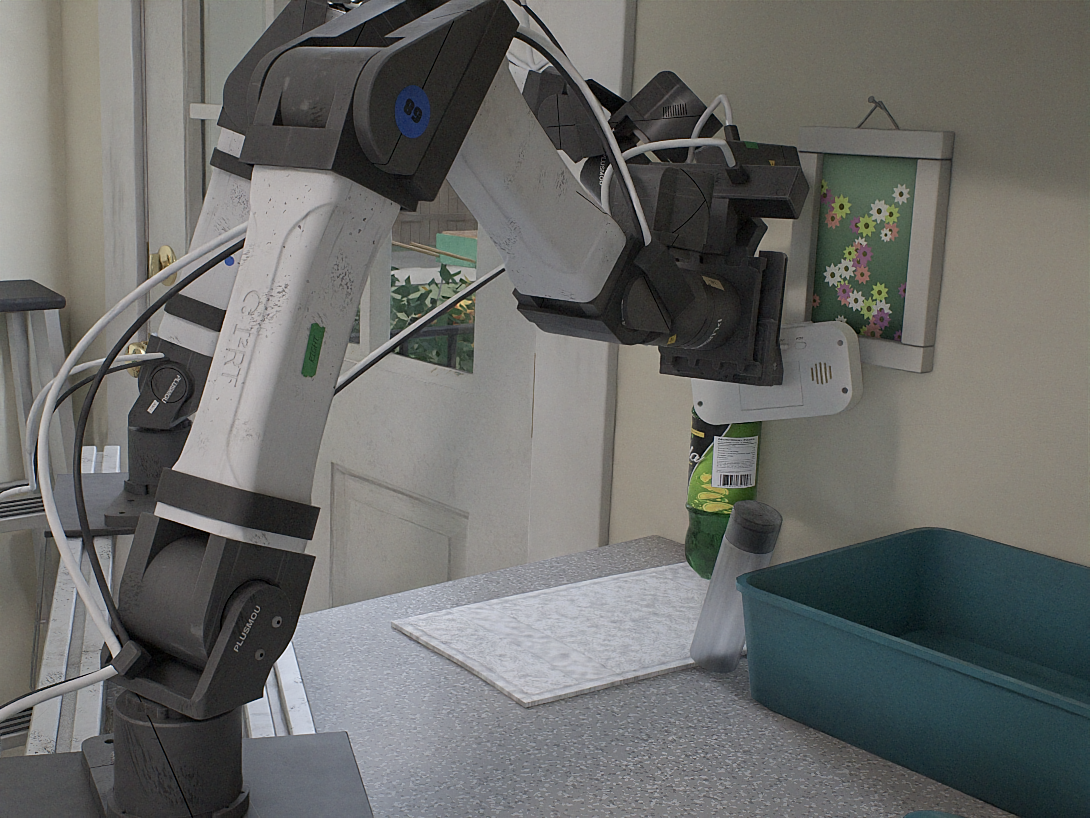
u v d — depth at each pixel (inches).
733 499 50.13
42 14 92.55
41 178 94.33
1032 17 43.24
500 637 44.93
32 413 50.01
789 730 39.35
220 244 32.36
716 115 52.81
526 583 50.62
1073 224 42.91
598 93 48.54
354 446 73.01
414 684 41.41
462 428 66.15
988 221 44.98
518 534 63.89
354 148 28.23
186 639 27.60
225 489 27.70
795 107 50.09
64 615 41.29
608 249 35.50
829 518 50.81
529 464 62.82
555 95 47.40
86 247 94.17
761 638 40.04
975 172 45.15
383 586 72.54
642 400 57.19
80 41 91.60
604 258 35.43
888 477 48.76
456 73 29.57
